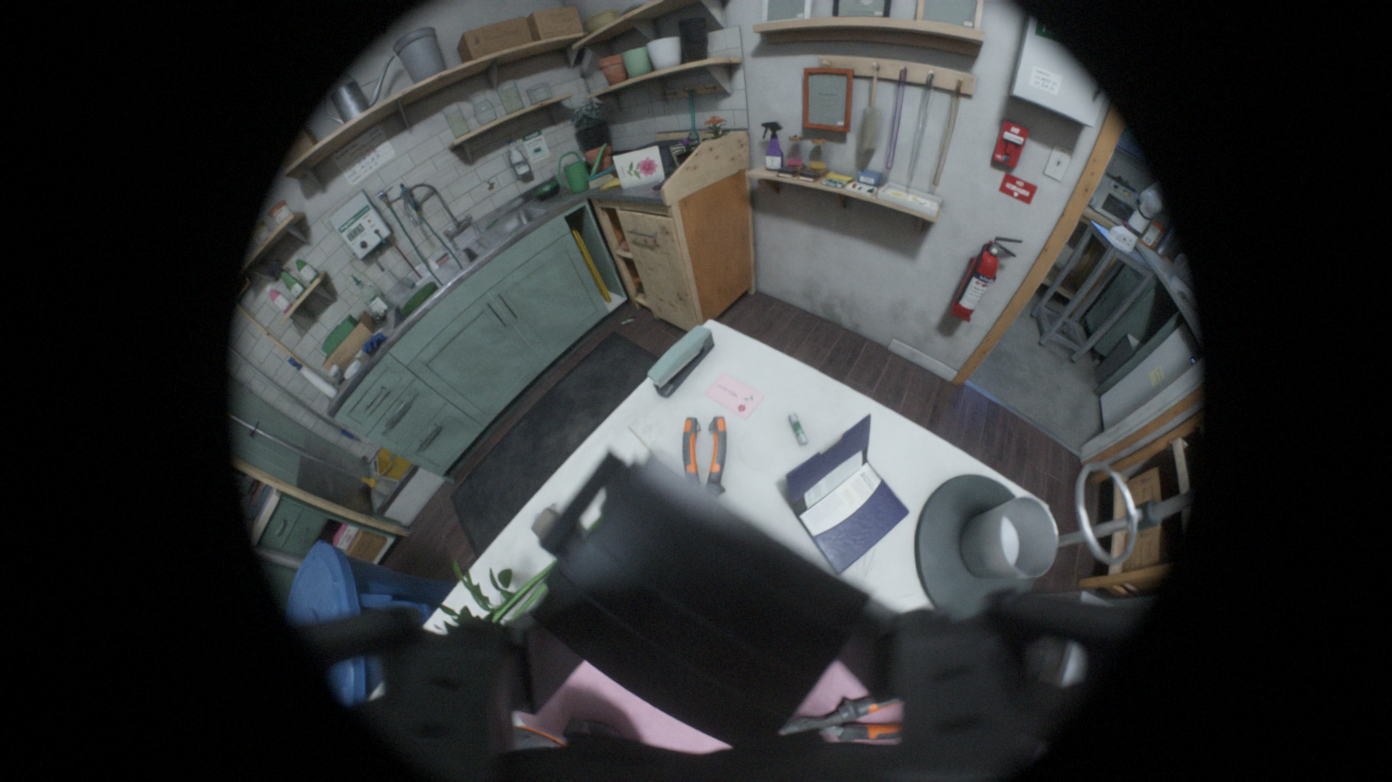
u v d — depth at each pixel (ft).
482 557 1.226
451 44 2.003
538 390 5.764
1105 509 2.537
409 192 2.818
